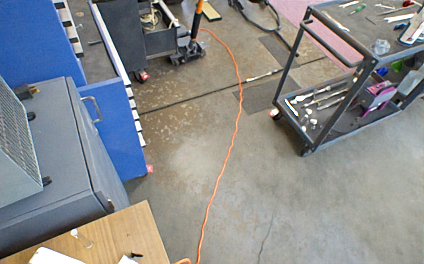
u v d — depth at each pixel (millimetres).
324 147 1648
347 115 1827
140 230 558
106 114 1013
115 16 1575
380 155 1814
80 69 860
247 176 1654
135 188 1560
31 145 587
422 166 1781
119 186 1106
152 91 2043
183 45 2155
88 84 920
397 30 1249
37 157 601
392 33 1231
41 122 660
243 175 1656
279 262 1368
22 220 518
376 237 1476
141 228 561
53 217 558
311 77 2258
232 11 2823
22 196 514
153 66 2217
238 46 2458
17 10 660
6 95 560
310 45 2538
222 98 2045
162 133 1811
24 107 652
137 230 558
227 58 2342
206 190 1581
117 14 1571
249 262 1359
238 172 1667
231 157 1730
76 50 853
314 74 2284
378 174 1722
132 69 1917
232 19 2728
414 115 2063
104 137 1105
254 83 2169
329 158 1773
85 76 943
